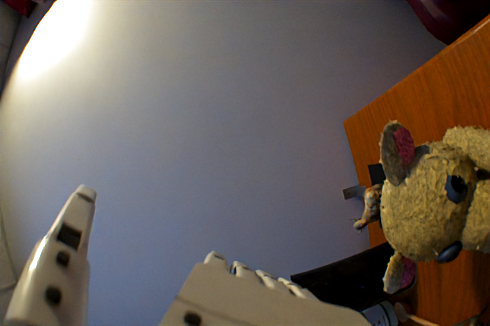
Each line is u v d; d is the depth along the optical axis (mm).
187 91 492
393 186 121
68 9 563
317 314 65
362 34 482
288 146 470
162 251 467
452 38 248
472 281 127
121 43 519
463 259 147
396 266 122
